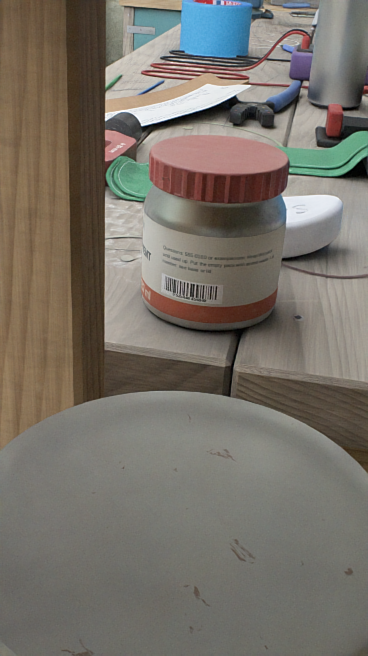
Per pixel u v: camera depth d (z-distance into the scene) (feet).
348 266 1.569
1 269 0.906
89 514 0.635
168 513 0.642
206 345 1.246
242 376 1.198
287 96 2.873
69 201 0.847
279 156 1.247
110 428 0.743
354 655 0.519
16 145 0.827
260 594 0.570
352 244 1.680
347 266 1.569
